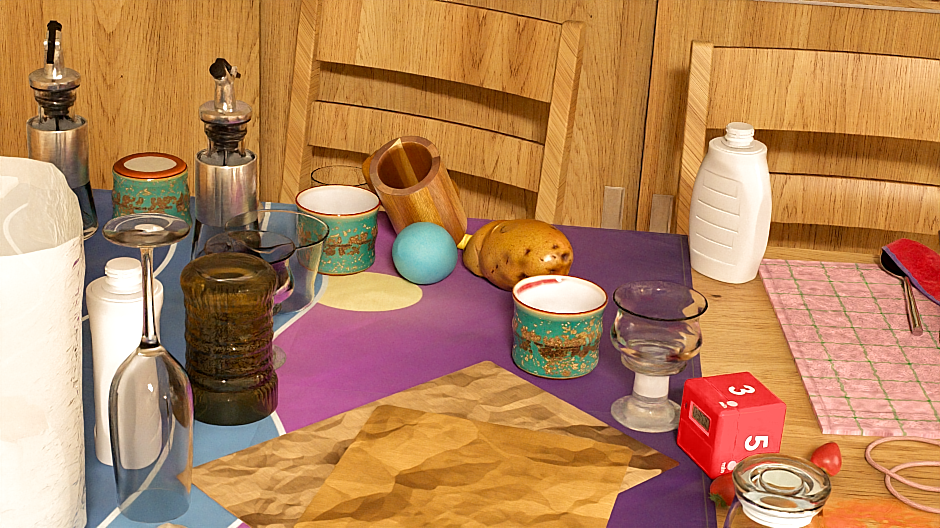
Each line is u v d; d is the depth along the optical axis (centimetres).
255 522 117.0
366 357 142.1
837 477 127.3
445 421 131.8
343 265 156.6
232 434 128.6
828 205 215.0
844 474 127.8
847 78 211.4
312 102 233.0
